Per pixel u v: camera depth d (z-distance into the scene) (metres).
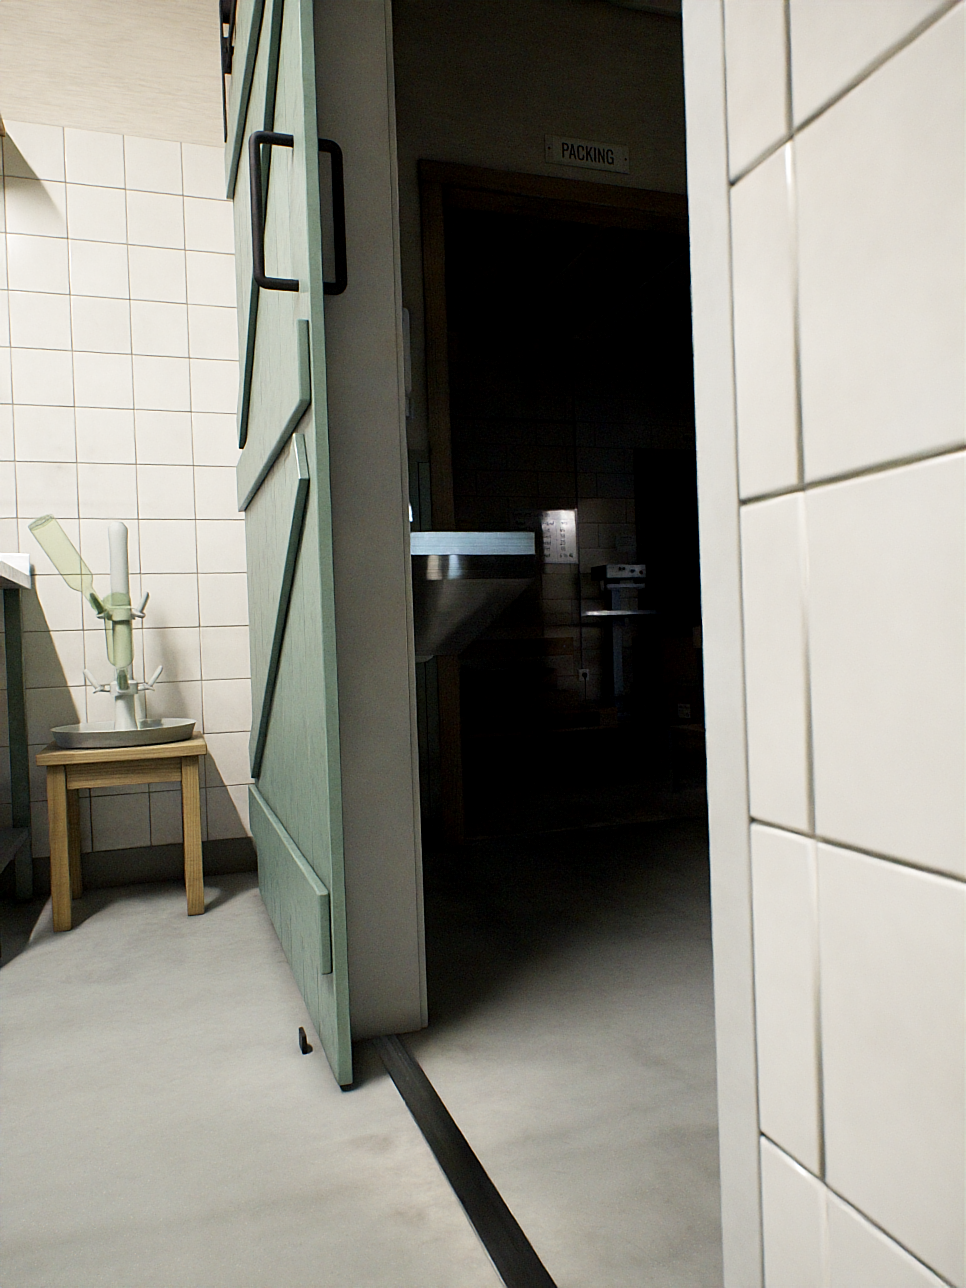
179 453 2.672
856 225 0.373
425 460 2.898
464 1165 1.163
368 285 1.549
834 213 0.385
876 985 0.378
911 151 0.345
